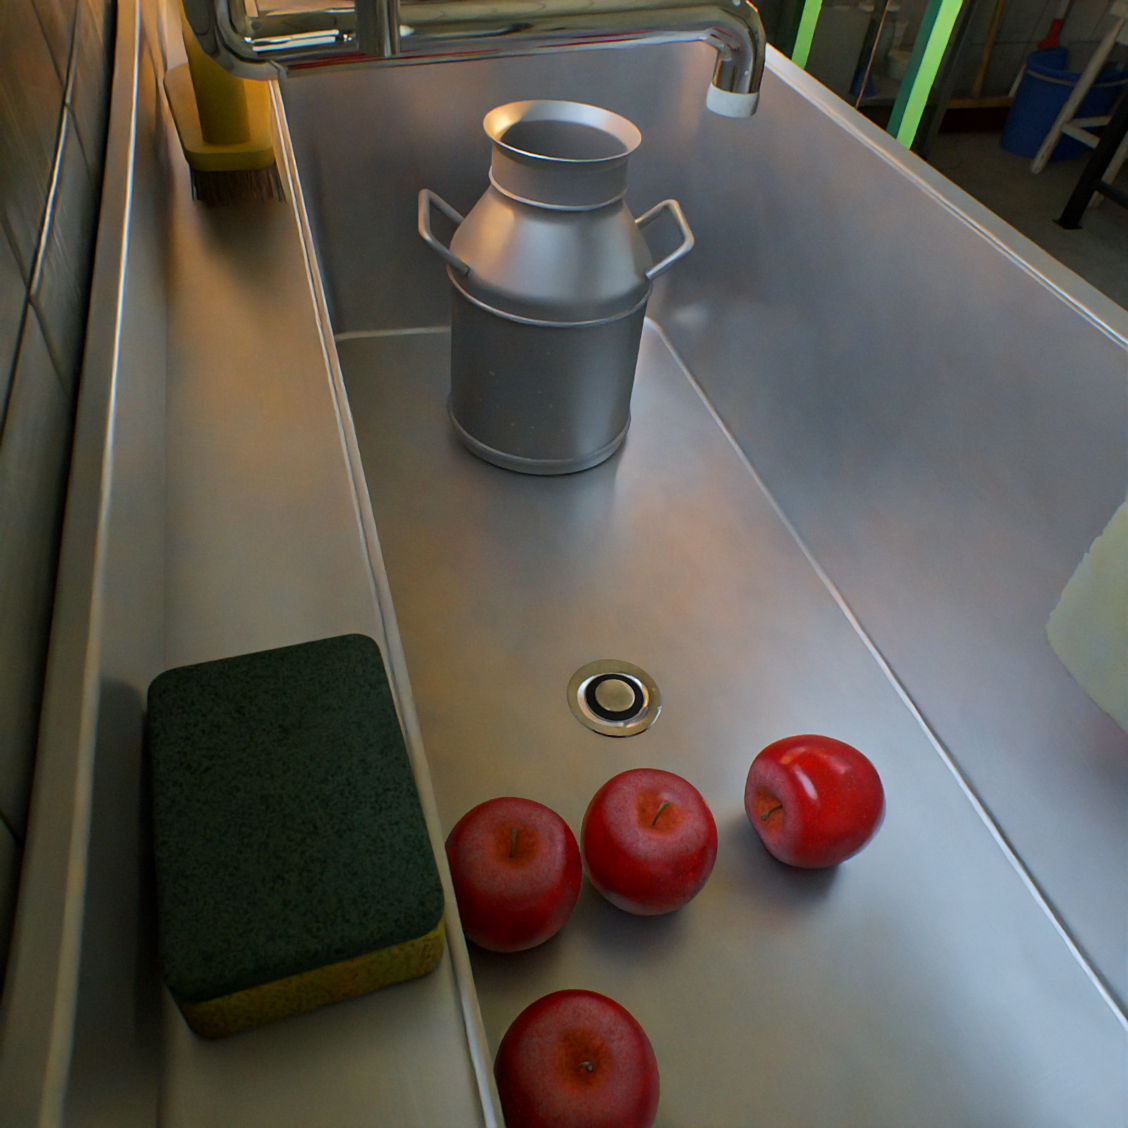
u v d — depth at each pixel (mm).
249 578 331
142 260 387
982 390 621
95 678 212
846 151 730
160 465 353
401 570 786
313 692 260
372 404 951
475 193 970
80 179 359
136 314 349
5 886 179
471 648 732
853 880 620
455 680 708
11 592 207
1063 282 564
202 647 308
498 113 771
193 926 211
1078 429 550
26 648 211
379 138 906
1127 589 521
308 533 350
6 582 204
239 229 517
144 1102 200
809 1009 557
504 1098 449
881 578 751
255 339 440
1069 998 577
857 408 755
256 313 457
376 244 977
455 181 956
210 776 238
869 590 769
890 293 699
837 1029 550
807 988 566
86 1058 166
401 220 967
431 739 668
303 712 255
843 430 777
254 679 261
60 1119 152
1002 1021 563
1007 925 607
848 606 799
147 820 241
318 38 333
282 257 499
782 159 818
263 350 434
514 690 706
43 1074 155
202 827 228
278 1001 218
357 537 351
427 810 273
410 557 798
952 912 610
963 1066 542
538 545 824
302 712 255
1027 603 605
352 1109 216
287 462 379
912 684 730
